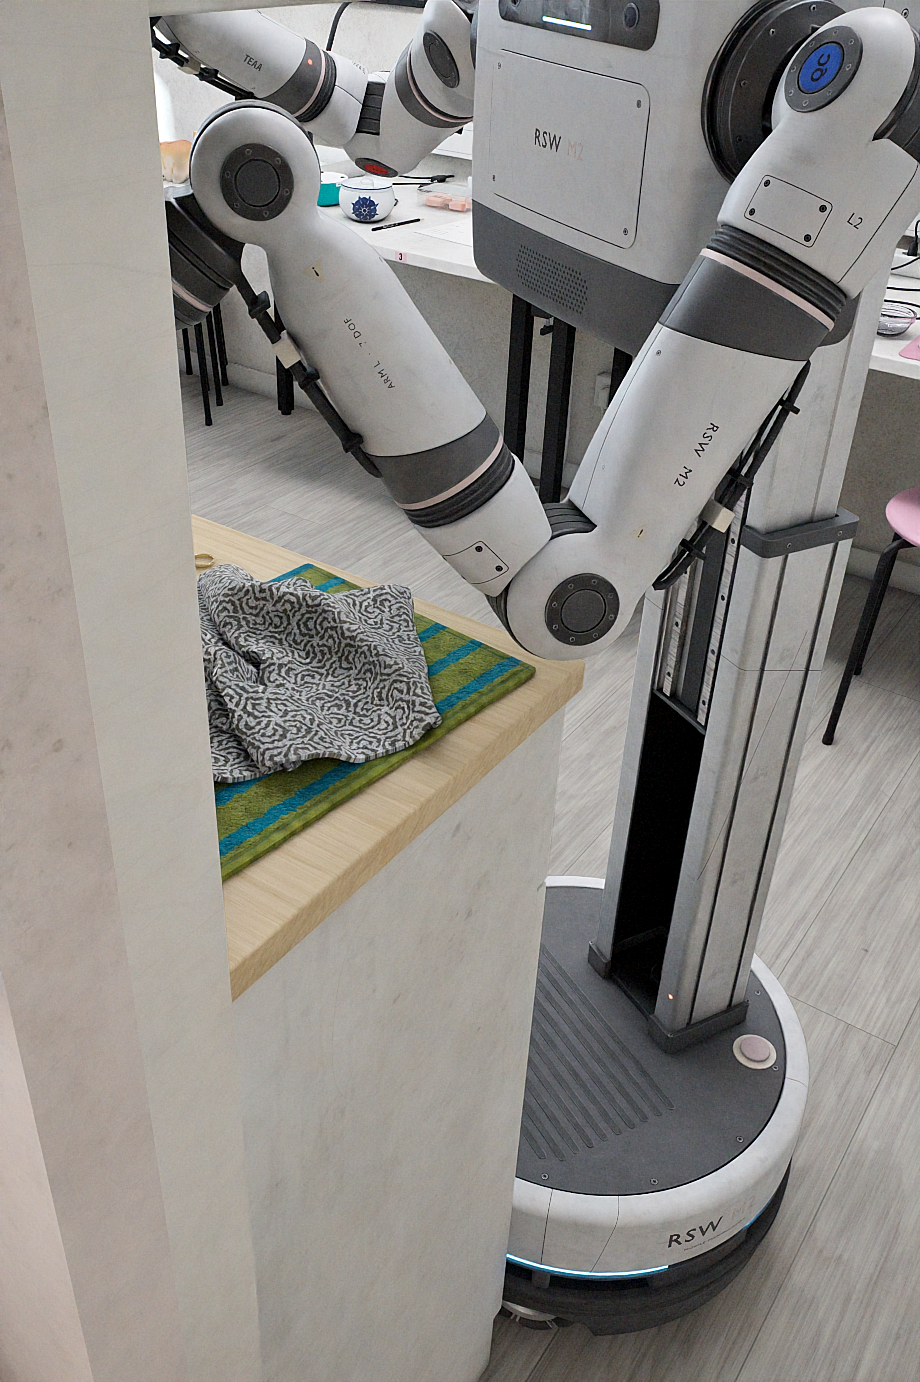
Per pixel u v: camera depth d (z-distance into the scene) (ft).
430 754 2.653
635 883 4.943
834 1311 4.795
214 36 3.873
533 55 2.916
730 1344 4.670
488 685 2.862
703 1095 4.582
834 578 3.802
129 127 1.093
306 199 2.098
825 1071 5.767
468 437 2.359
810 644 3.932
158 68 11.752
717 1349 4.652
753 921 4.582
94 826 1.368
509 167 3.118
